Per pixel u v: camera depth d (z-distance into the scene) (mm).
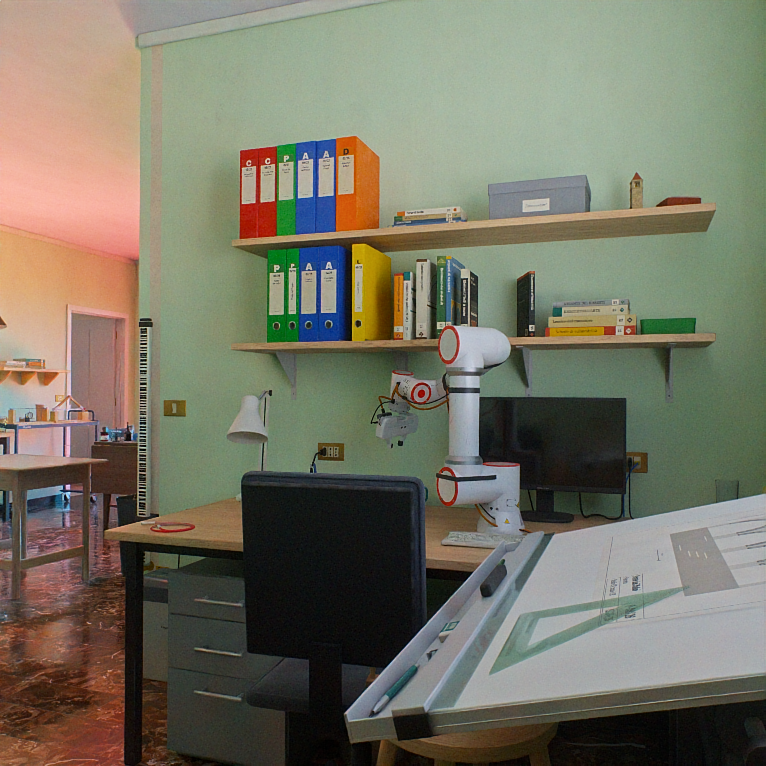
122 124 4341
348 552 1544
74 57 3475
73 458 4503
